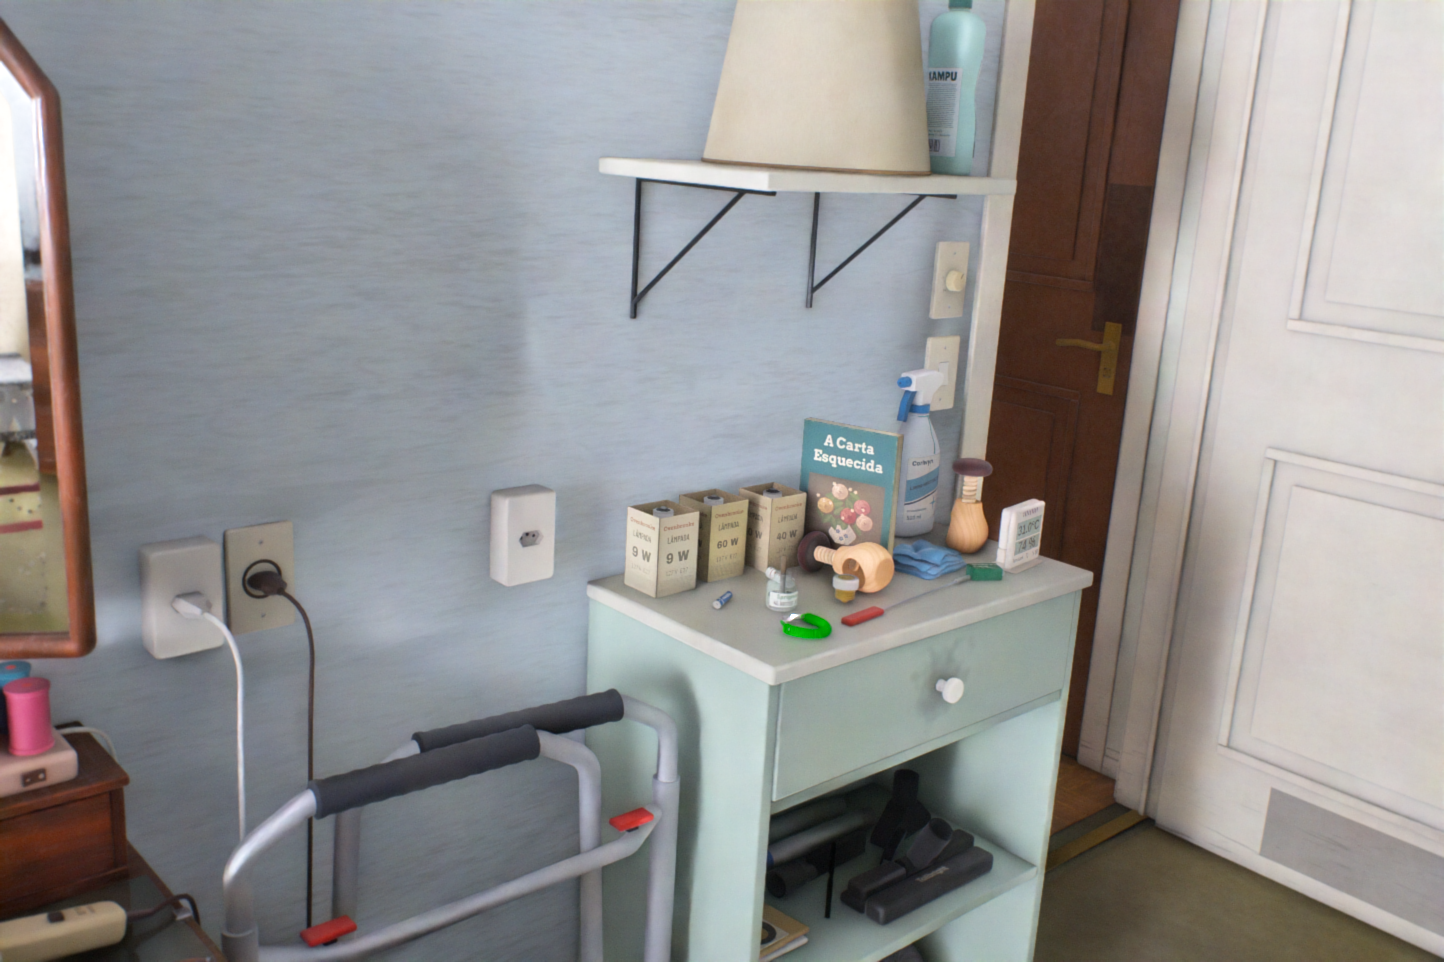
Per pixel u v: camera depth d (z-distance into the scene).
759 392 1.915
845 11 1.507
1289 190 2.641
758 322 1.882
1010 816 2.068
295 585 1.501
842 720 1.630
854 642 1.602
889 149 1.543
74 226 1.264
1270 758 2.827
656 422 1.799
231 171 1.349
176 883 1.488
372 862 1.657
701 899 1.676
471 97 1.507
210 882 1.516
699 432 1.856
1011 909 2.090
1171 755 3.003
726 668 1.580
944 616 1.709
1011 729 2.044
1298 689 2.754
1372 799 2.676
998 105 2.106
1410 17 2.429
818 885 1.952
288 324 1.426
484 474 1.635
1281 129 2.637
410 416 1.549
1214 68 2.878
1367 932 2.699
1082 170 3.142
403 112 1.457
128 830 1.437
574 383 1.694
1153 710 3.069
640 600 1.701
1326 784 2.743
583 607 1.789
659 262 1.740
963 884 1.969
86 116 1.249
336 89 1.402
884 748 1.701
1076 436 3.256
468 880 1.765
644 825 1.557
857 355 2.036
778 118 1.528
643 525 1.712
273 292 1.407
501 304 1.596
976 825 2.121
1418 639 2.562
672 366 1.795
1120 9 3.013
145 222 1.305
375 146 1.445
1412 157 2.457
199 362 1.372
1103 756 3.310
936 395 2.172
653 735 1.706
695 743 1.643
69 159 1.248
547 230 1.615
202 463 1.398
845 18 1.508
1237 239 2.775
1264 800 2.849
